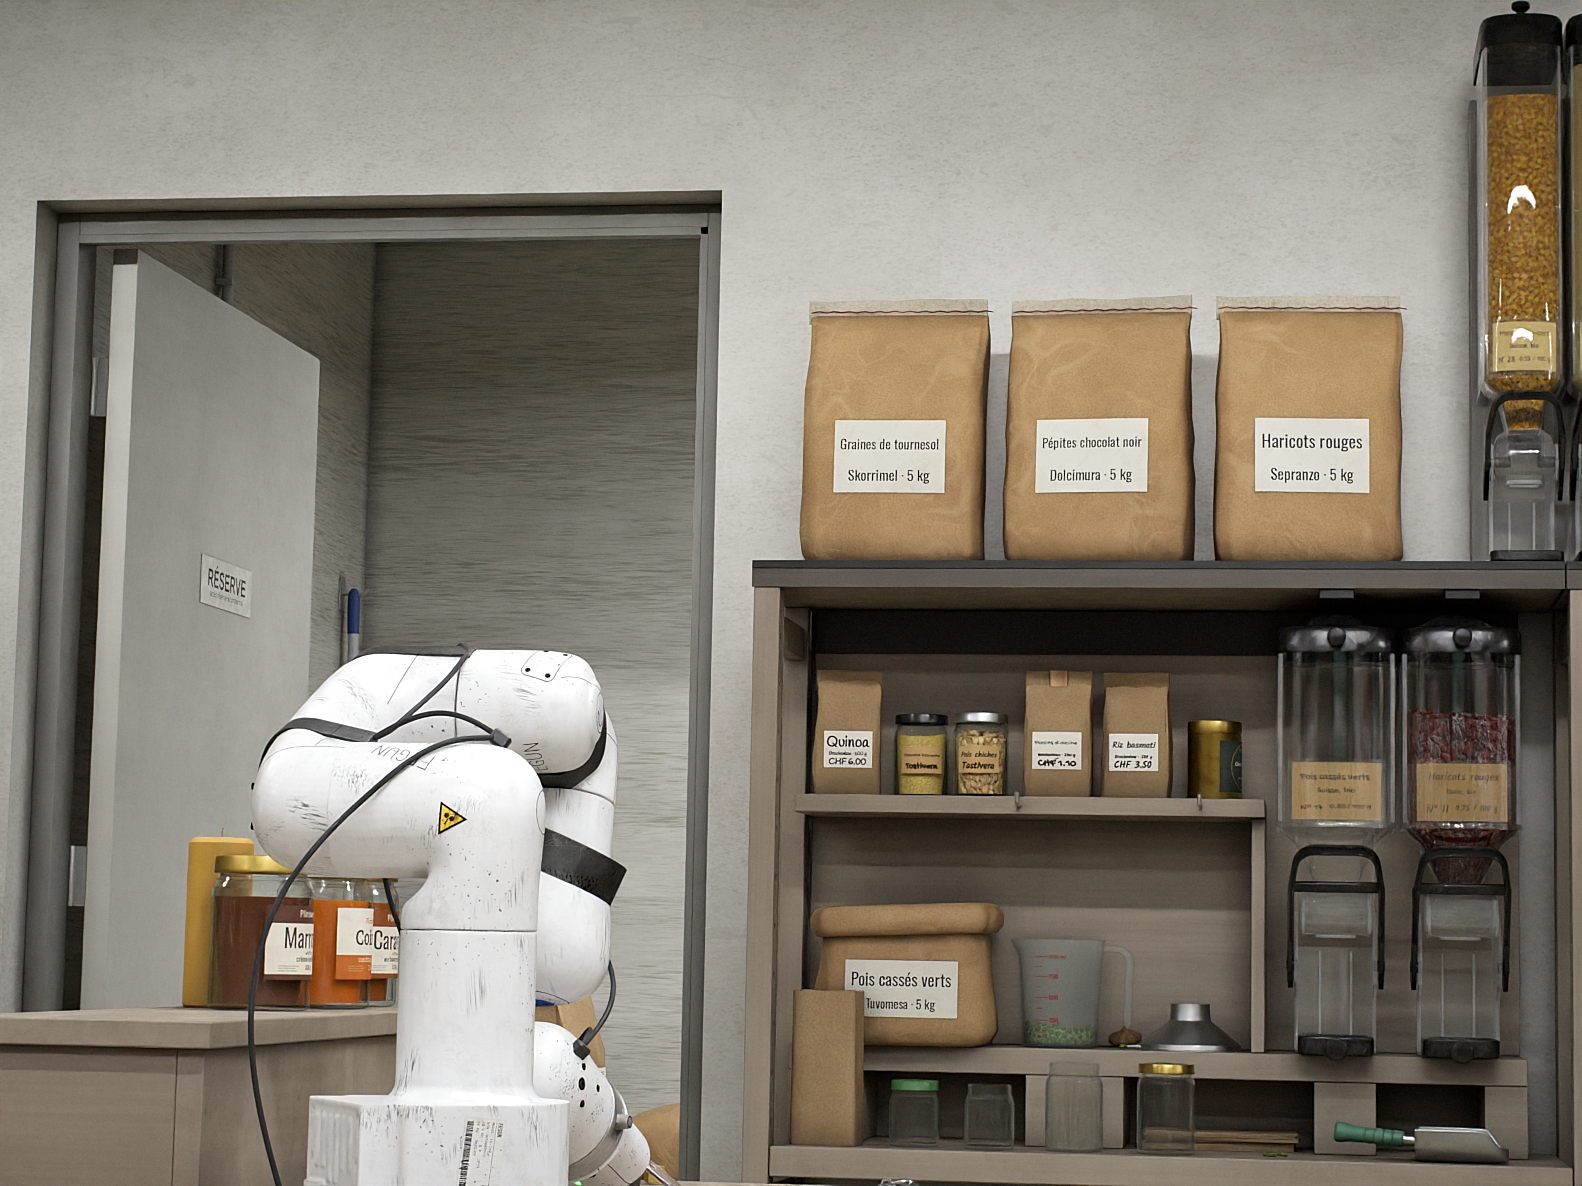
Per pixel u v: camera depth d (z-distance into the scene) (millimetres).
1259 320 4517
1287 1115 4556
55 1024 2143
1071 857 4624
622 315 7428
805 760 4666
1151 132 4755
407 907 1941
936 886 4647
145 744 5177
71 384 5040
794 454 4776
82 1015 2217
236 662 5616
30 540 4969
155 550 5220
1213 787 4509
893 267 4787
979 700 4669
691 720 4839
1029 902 4625
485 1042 1914
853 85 4827
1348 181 4705
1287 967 4386
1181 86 4756
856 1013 4388
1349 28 4730
